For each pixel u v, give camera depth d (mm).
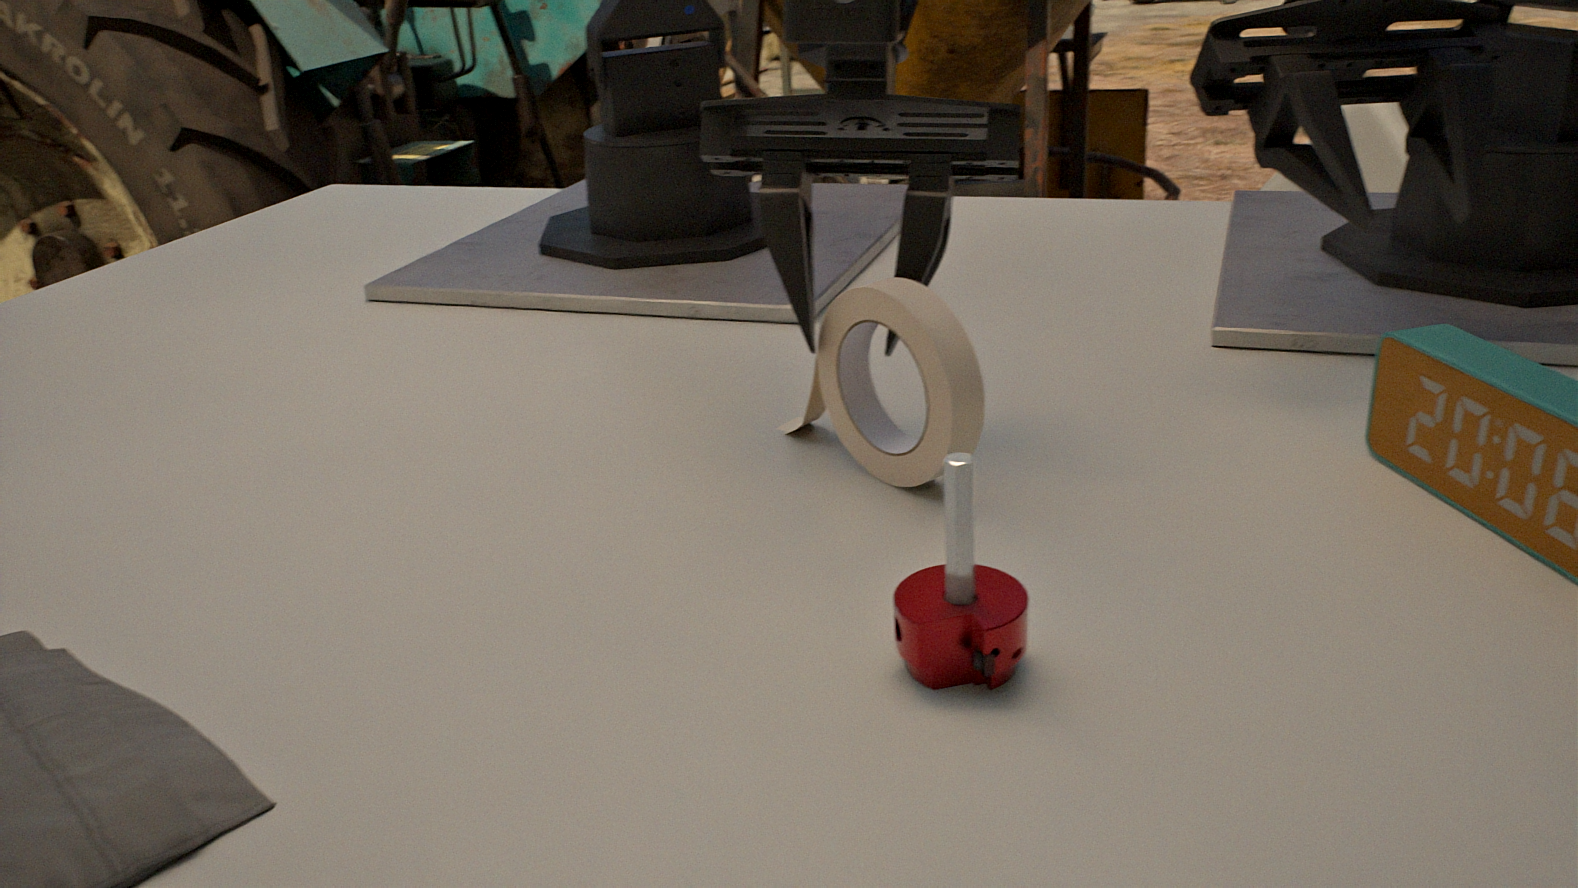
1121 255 933
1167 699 442
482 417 720
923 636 445
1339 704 434
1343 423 642
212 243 1138
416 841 399
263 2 1792
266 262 1065
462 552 573
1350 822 382
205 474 671
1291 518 555
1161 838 380
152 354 860
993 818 393
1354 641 467
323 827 408
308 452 689
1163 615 491
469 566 561
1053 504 581
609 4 935
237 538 600
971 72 1985
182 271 1055
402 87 2538
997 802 399
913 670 460
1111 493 587
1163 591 507
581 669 482
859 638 489
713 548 562
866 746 429
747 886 373
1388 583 502
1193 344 757
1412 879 359
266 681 487
